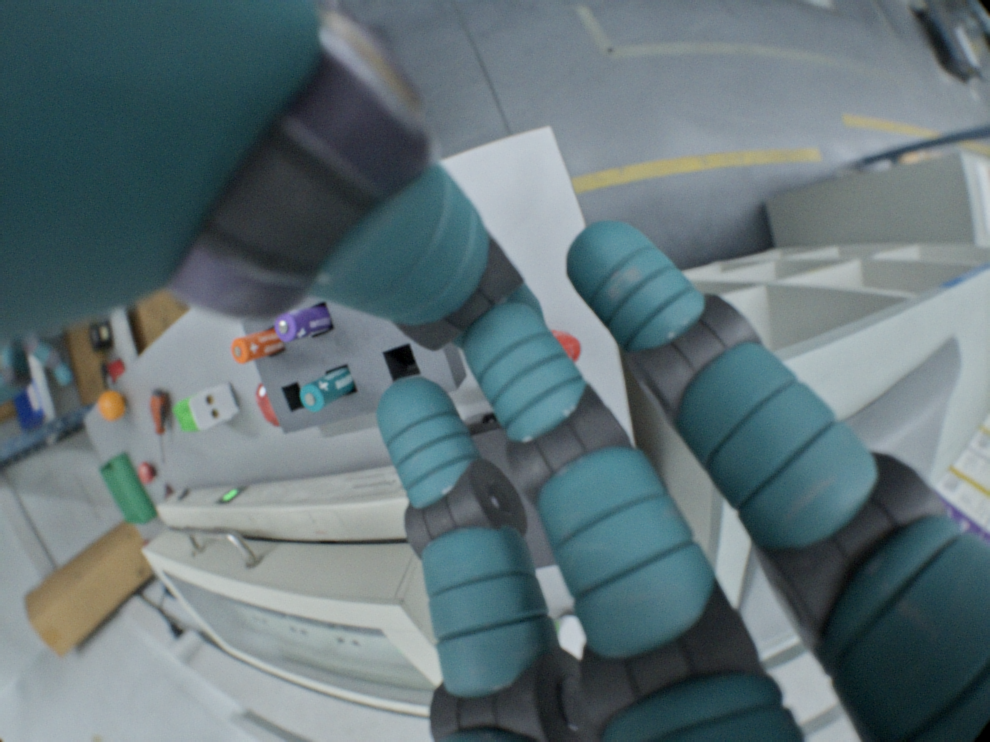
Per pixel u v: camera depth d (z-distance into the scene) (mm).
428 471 80
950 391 87
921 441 114
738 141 717
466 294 66
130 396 319
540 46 728
